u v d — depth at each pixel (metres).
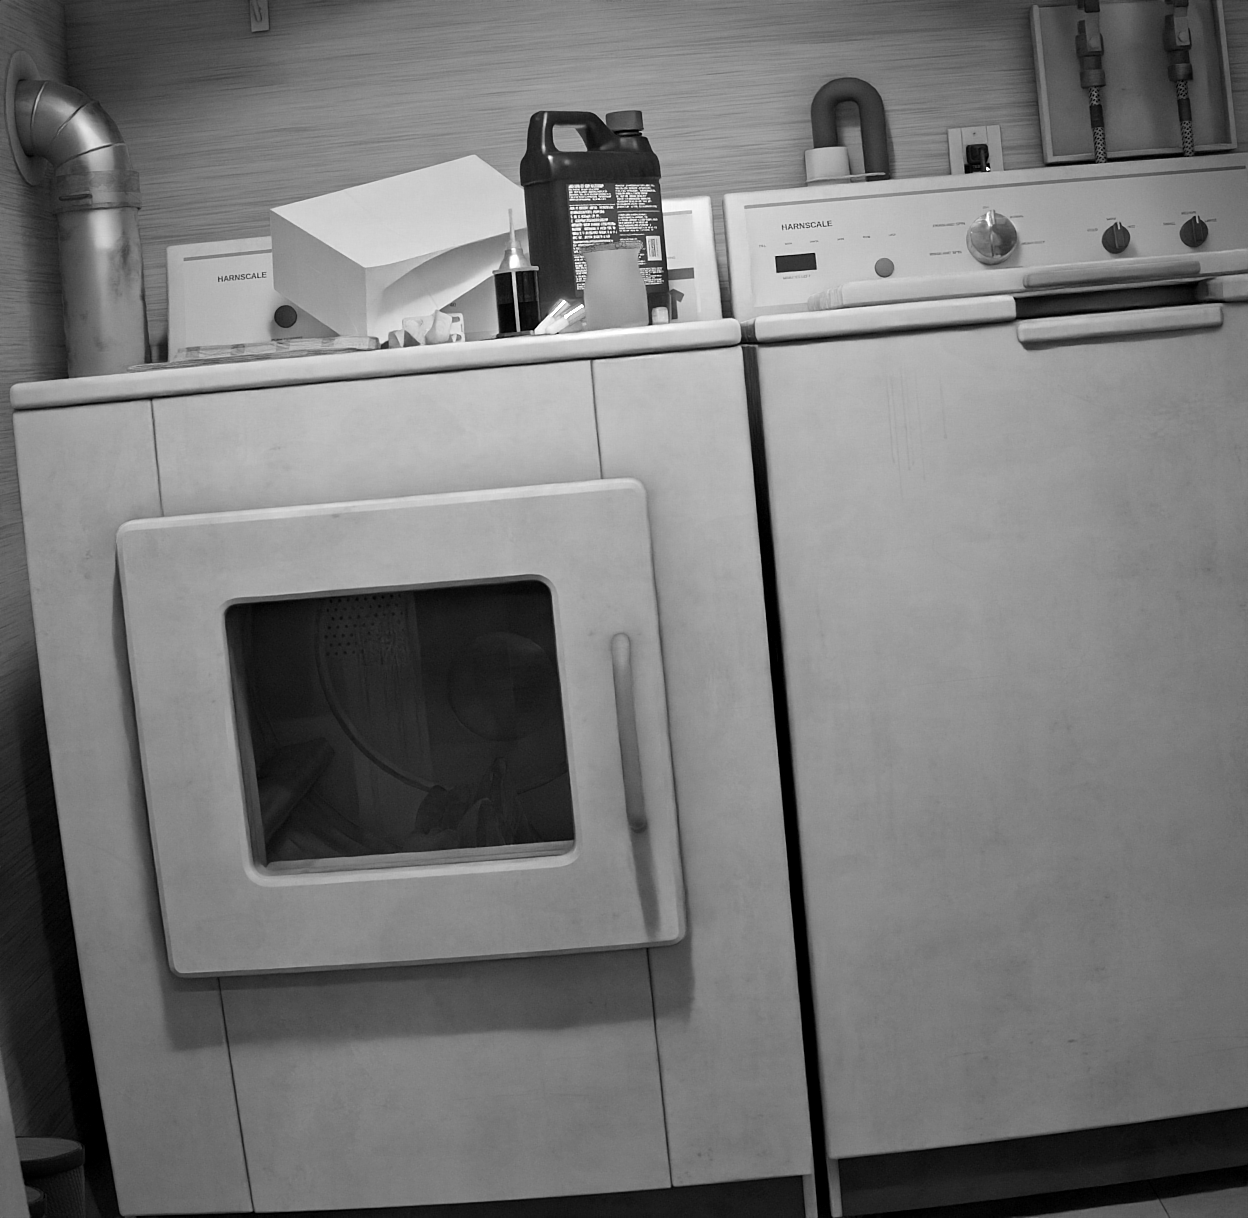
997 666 1.856
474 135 2.605
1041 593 1.856
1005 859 1.860
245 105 2.595
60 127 2.344
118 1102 1.810
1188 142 2.584
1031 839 1.860
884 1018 1.859
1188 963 1.867
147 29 2.590
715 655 1.819
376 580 1.777
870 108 2.551
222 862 1.777
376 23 2.599
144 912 1.808
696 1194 1.845
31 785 2.183
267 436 1.804
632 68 2.609
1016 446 1.853
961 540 1.853
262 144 2.597
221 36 2.593
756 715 1.821
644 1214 1.844
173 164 2.594
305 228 2.255
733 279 2.432
